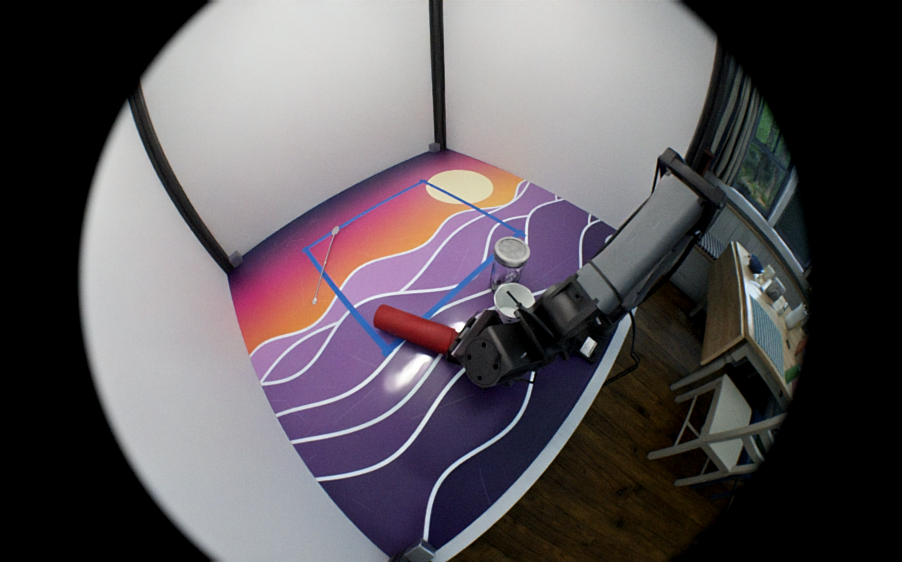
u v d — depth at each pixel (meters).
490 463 0.350
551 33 0.424
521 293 0.494
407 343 0.499
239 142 0.471
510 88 0.663
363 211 0.777
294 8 0.287
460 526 0.275
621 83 0.405
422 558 0.213
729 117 0.619
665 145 0.424
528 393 0.428
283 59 0.399
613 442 0.939
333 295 0.575
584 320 0.246
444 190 0.837
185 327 0.256
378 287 0.587
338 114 0.659
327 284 0.596
